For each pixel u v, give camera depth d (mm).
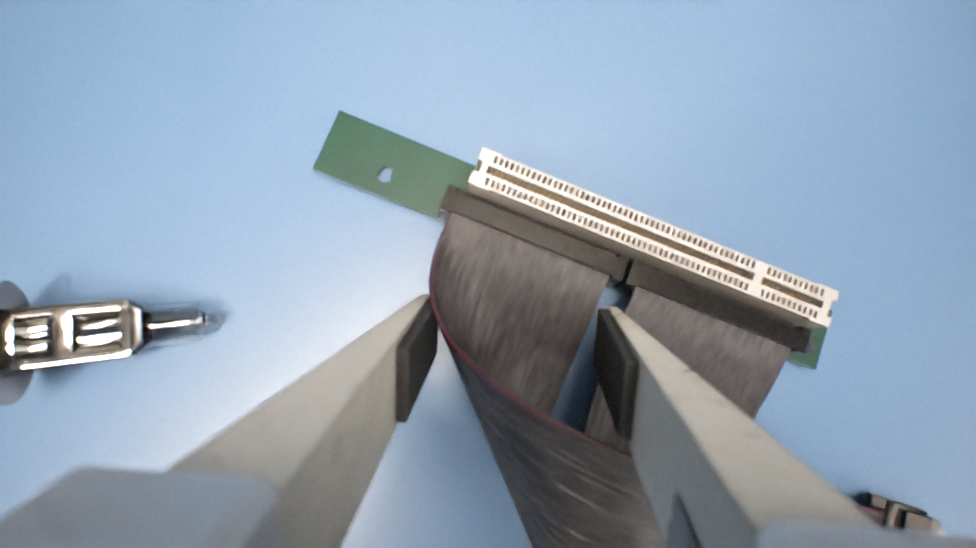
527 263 116
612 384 94
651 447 74
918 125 144
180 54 127
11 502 112
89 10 126
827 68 144
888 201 140
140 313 109
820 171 140
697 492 56
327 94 129
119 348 108
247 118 127
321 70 130
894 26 147
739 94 140
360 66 131
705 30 142
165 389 117
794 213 137
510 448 95
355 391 64
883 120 143
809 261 136
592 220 114
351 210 126
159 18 128
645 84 138
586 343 128
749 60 142
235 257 122
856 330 135
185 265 121
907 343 136
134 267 120
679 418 63
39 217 119
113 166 122
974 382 136
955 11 150
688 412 64
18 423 114
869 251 138
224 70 127
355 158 125
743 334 118
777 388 131
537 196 113
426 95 132
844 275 136
